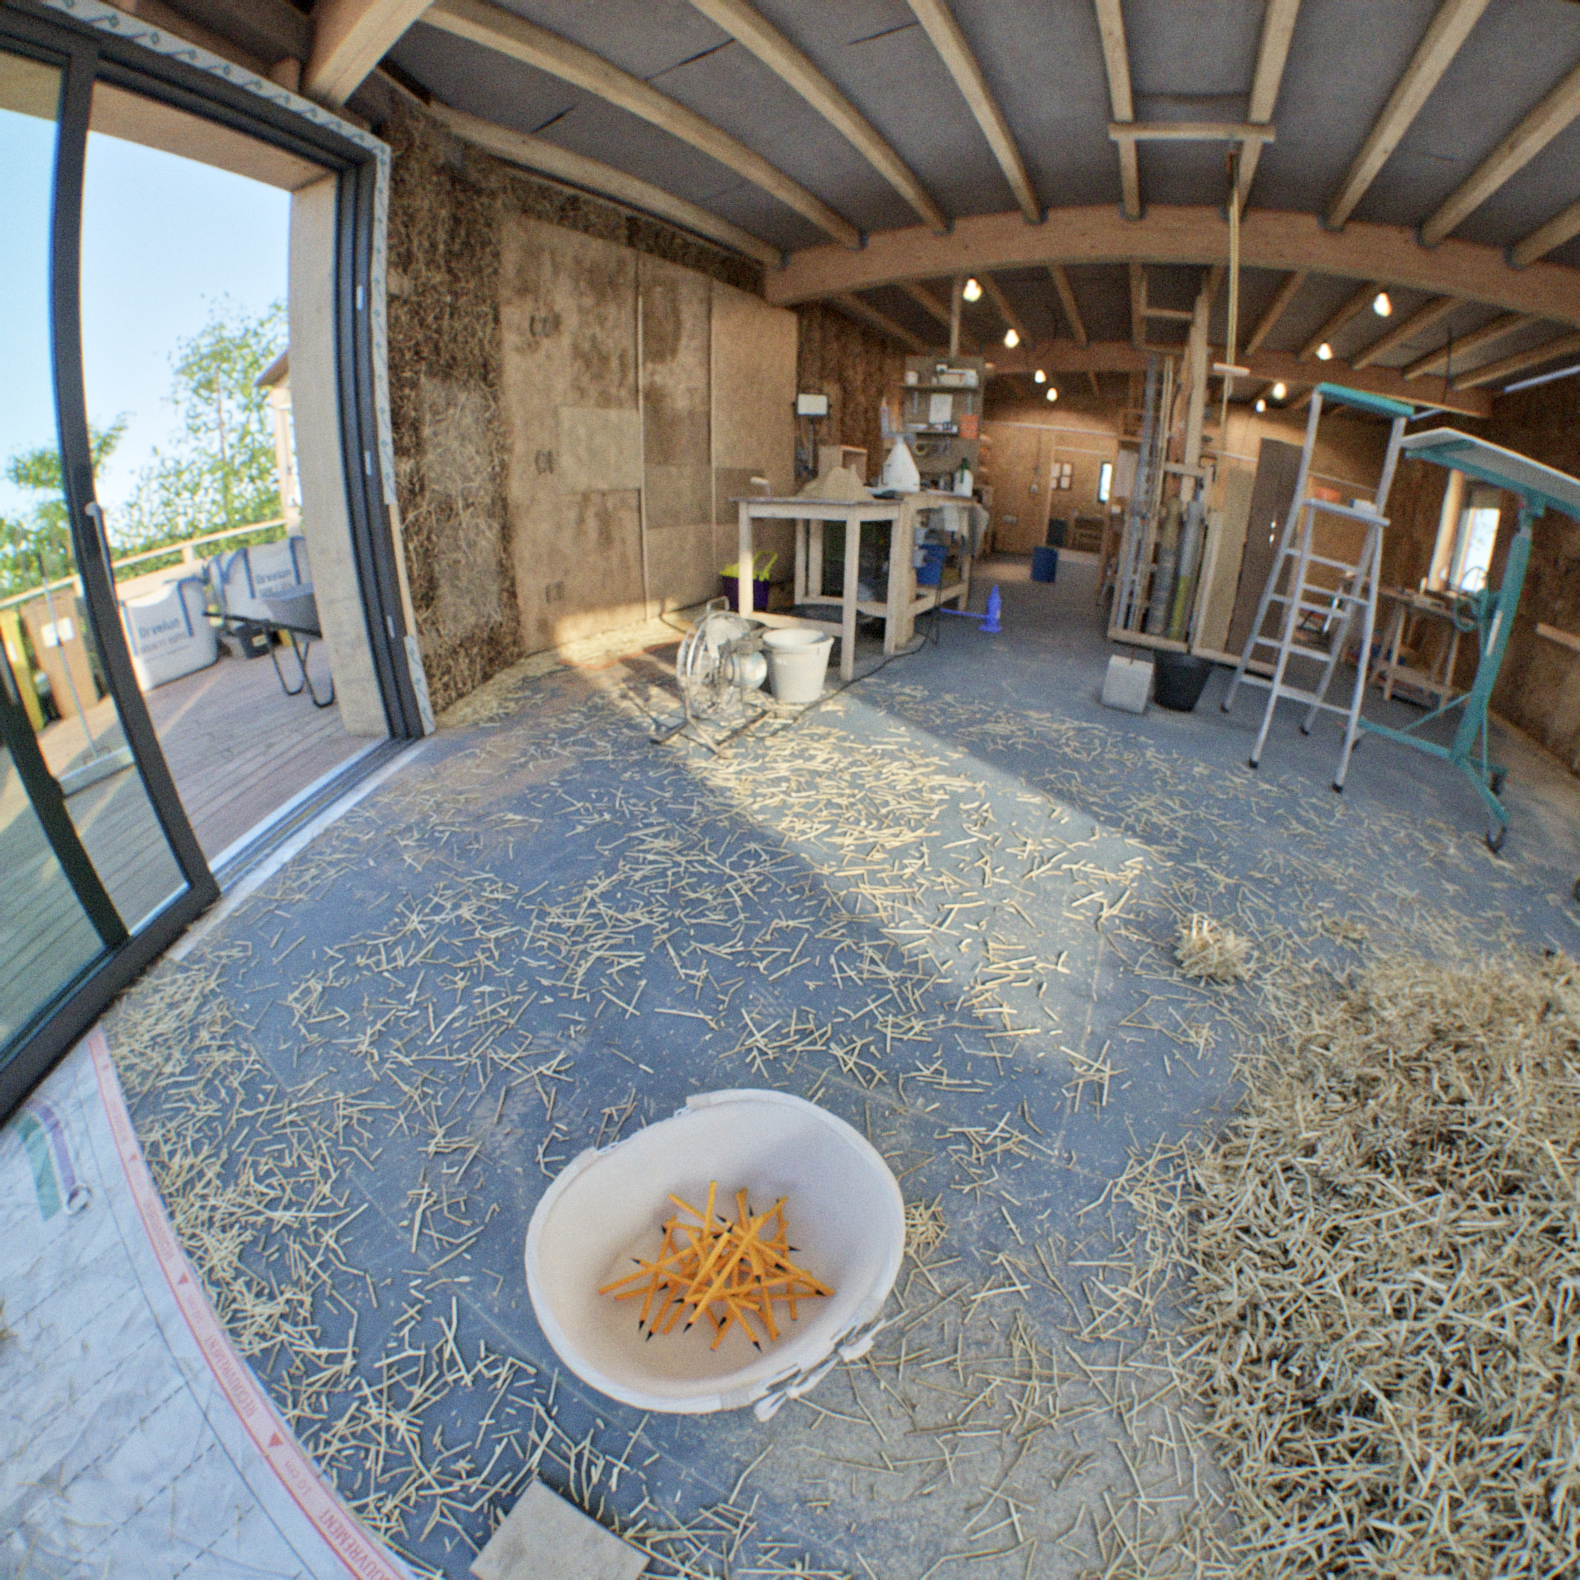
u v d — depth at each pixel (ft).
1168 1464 1.268
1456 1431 0.741
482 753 6.646
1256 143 4.335
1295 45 2.443
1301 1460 1.052
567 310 7.960
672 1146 2.267
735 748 6.836
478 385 7.244
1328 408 19.148
